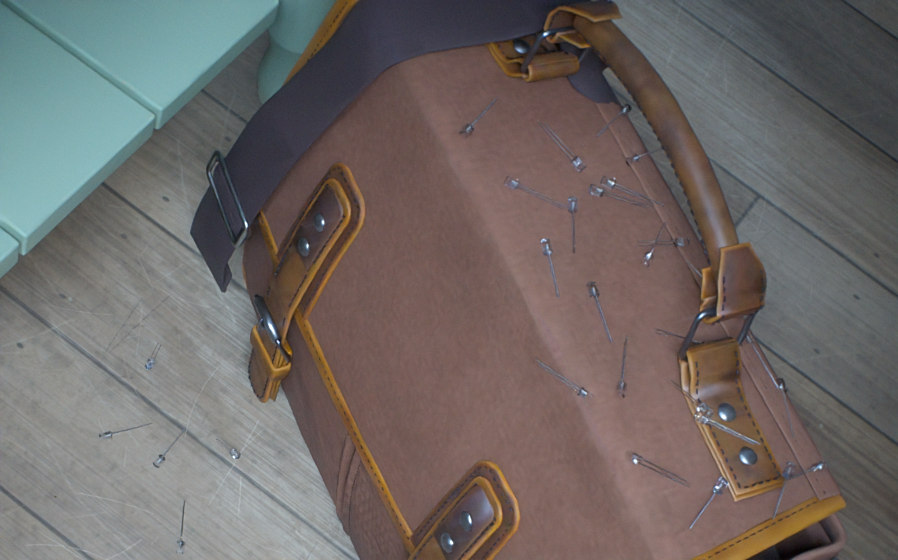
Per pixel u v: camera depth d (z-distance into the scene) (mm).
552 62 1082
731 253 987
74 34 1199
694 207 996
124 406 1326
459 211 1069
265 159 1185
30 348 1331
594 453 1011
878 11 1618
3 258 1123
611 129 1101
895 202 1531
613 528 1013
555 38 1051
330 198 1151
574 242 1051
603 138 1100
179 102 1204
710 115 1532
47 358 1330
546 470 1049
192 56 1208
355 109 1134
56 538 1276
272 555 1300
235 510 1308
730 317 999
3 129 1160
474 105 1082
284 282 1211
